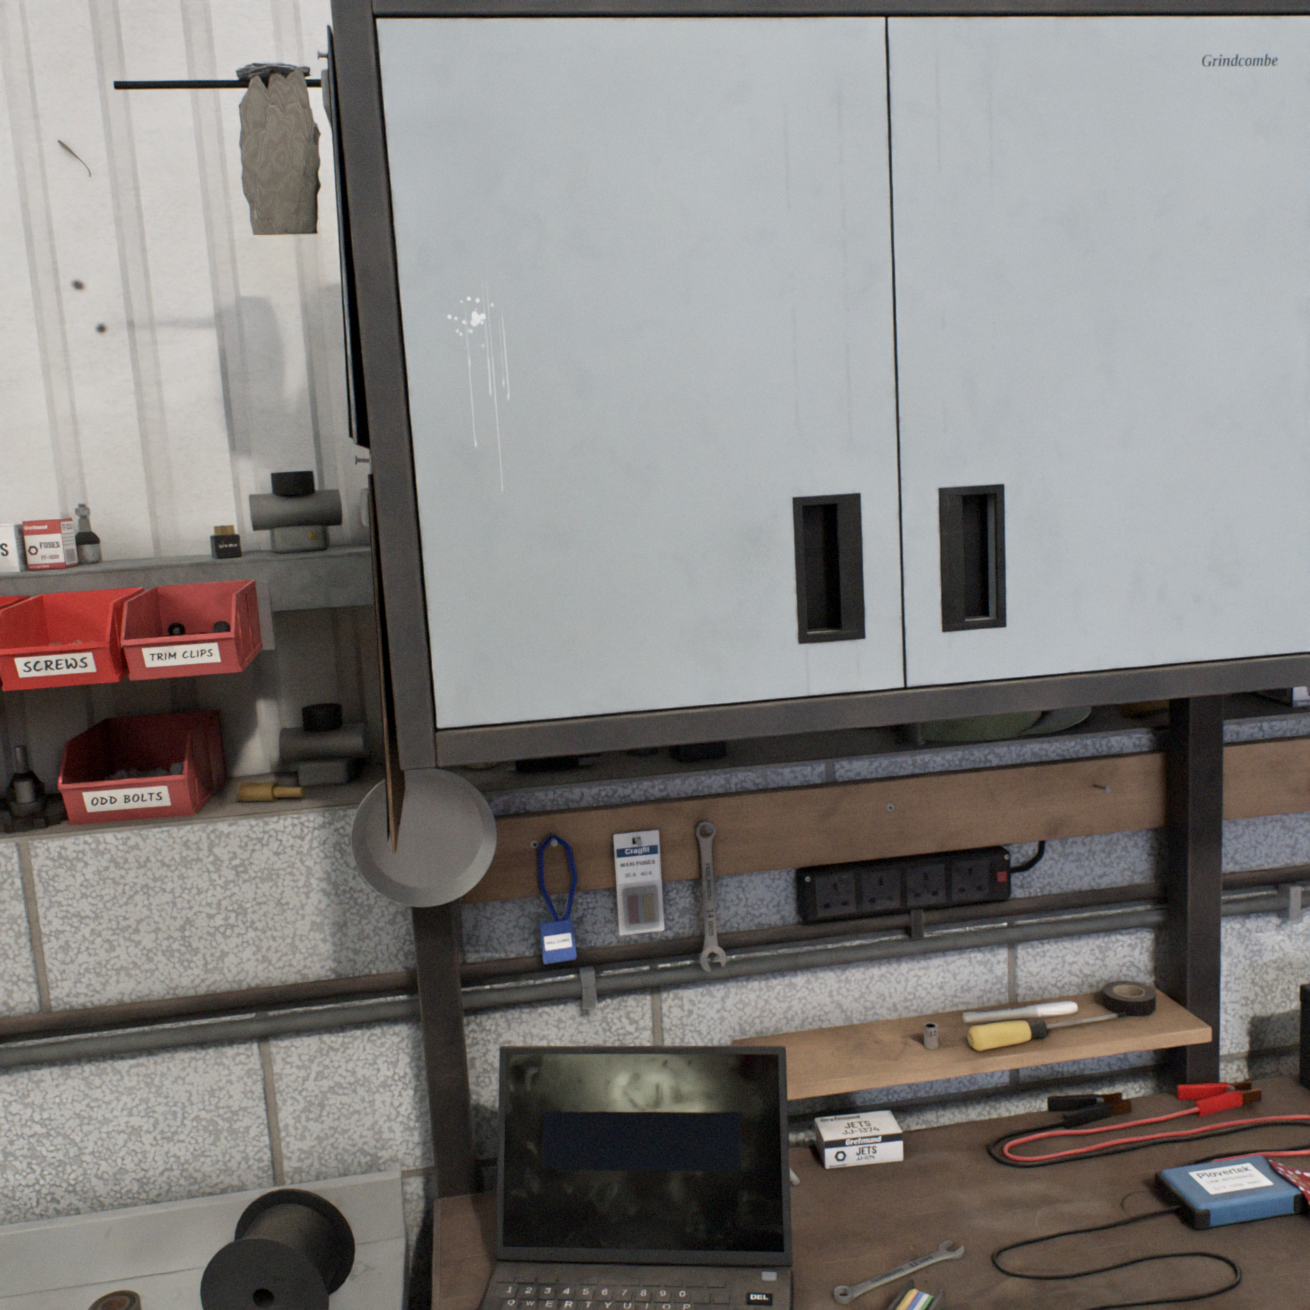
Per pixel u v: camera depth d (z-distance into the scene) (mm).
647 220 984
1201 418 1084
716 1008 1491
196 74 1441
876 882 1474
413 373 972
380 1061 1432
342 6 926
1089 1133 1440
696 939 1460
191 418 1487
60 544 1367
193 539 1507
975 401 1049
